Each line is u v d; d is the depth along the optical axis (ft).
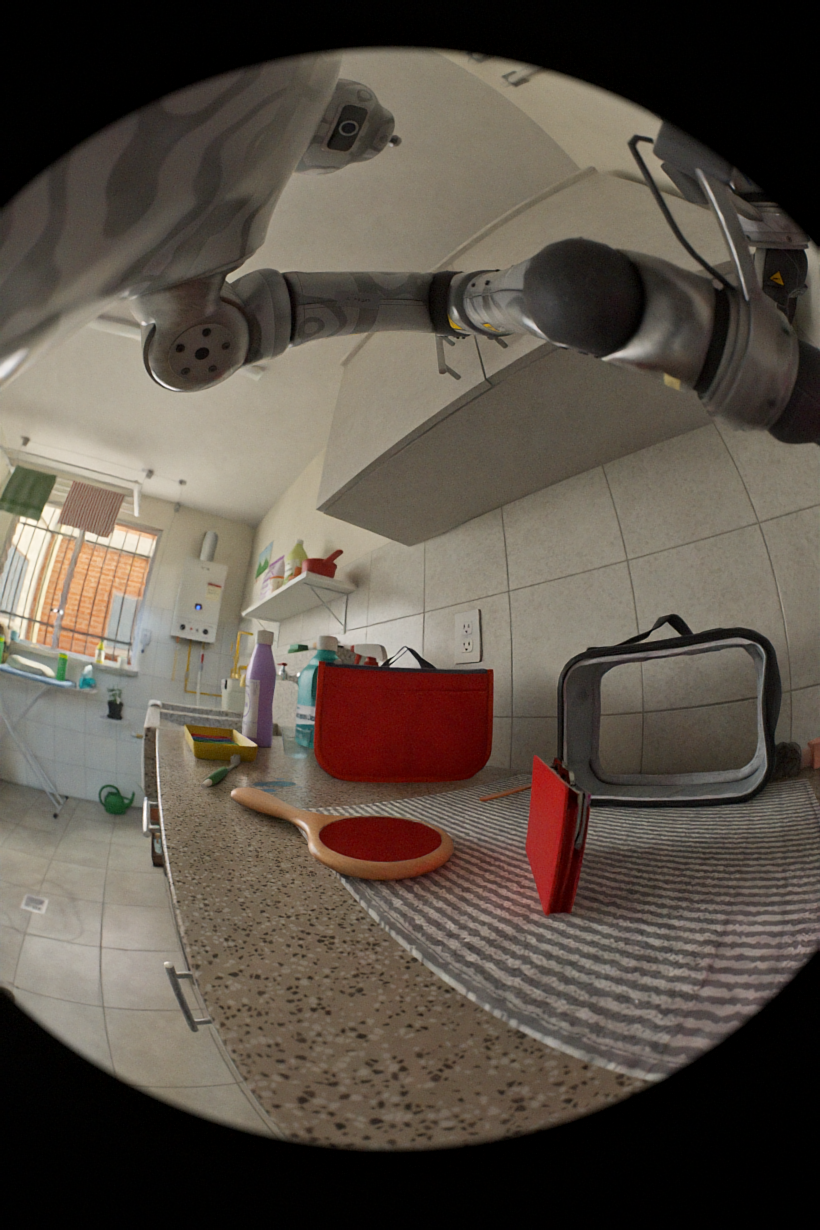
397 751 1.568
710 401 0.239
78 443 4.602
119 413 4.196
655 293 0.188
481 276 0.517
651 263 0.166
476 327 0.667
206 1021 0.392
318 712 1.587
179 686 6.773
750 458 0.942
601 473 1.728
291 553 4.478
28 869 1.517
